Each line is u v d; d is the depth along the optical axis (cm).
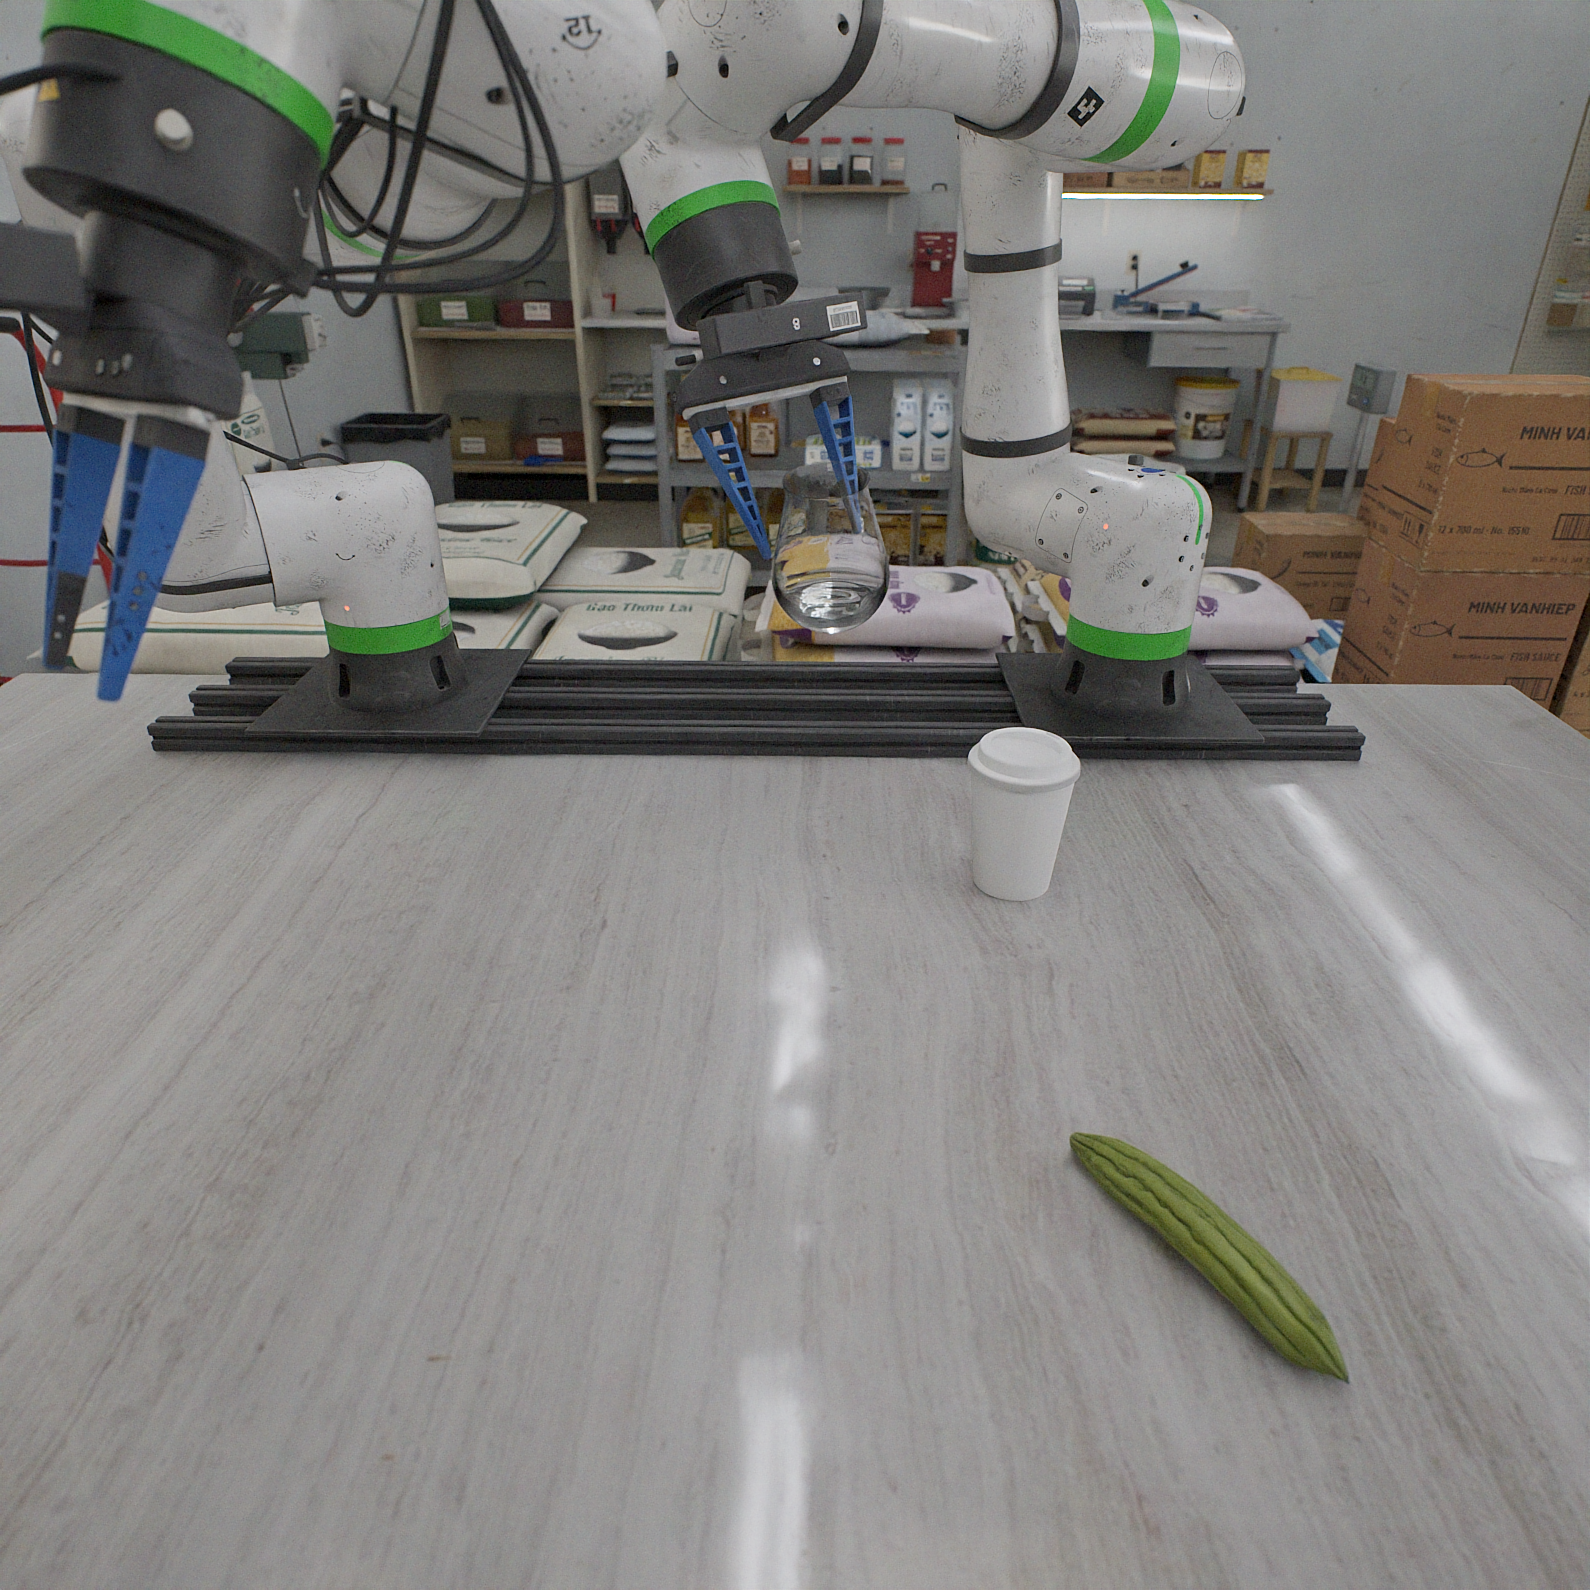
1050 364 119.8
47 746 122.2
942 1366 57.5
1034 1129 72.3
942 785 115.2
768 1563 49.2
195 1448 53.5
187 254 44.0
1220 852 103.5
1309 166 531.2
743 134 77.8
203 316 45.1
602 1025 81.3
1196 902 96.1
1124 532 114.1
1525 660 210.7
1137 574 115.1
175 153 41.2
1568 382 199.1
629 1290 61.5
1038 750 93.7
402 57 46.2
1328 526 282.8
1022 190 109.6
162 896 96.0
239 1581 48.4
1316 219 541.7
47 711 130.6
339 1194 67.3
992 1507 51.3
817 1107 74.0
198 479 43.6
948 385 394.8
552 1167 69.3
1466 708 133.7
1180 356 514.4
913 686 136.4
